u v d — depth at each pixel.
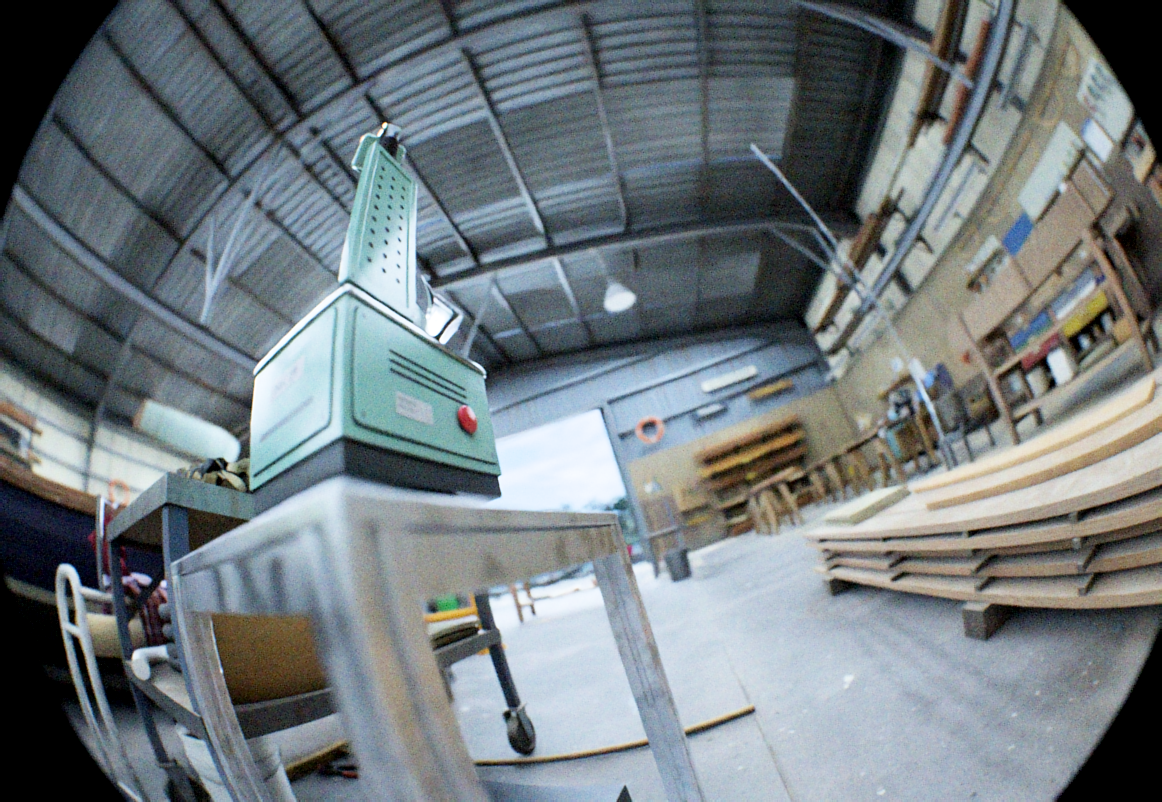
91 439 3.021
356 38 2.545
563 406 10.116
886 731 0.389
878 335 6.101
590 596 5.358
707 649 1.436
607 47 3.344
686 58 3.456
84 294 2.078
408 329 0.403
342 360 0.292
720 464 8.491
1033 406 1.404
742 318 9.653
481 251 6.600
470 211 5.684
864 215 5.419
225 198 3.155
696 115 4.296
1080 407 1.043
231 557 0.163
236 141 2.874
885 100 3.350
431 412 0.389
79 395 2.778
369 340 0.331
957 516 0.612
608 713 1.043
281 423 0.301
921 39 1.858
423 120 3.942
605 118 4.210
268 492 0.296
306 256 5.010
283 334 6.037
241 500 0.406
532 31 3.037
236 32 1.577
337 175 4.358
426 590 0.160
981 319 1.827
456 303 7.748
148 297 1.398
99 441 3.415
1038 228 1.011
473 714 1.222
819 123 4.169
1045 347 1.976
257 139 3.100
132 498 4.115
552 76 3.667
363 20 2.344
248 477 0.492
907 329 5.183
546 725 1.030
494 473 0.472
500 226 6.090
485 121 4.168
